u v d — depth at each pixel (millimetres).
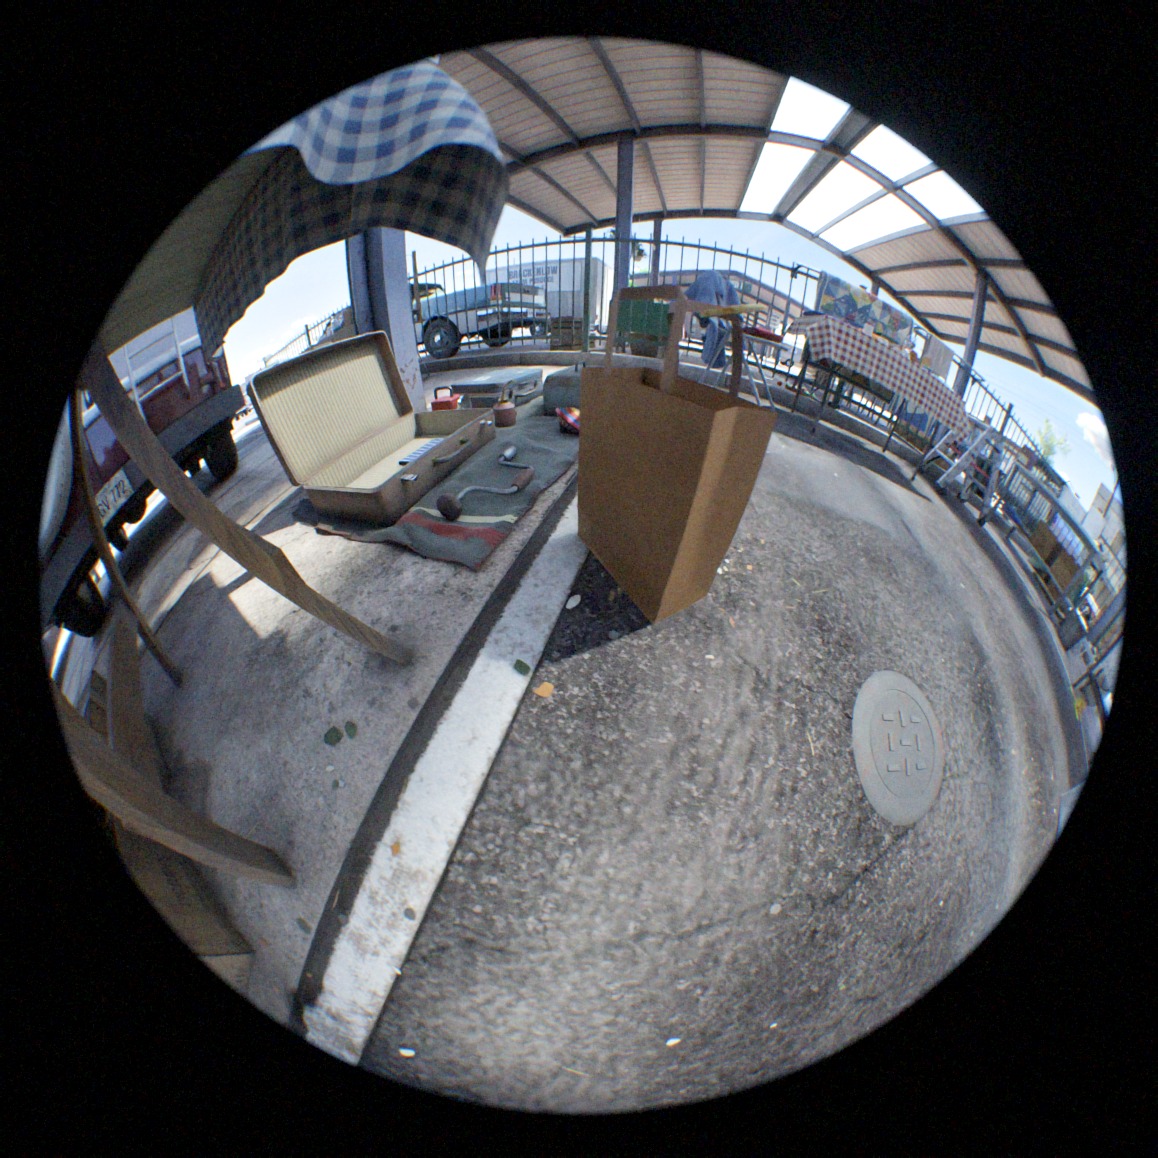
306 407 562
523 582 495
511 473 750
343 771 258
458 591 477
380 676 361
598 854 229
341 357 615
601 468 412
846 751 277
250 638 366
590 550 560
